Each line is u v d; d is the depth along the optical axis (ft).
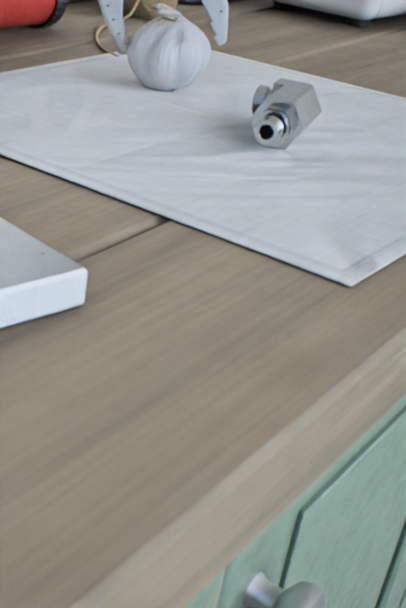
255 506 0.882
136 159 1.538
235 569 1.203
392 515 1.937
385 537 1.972
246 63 2.218
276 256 1.233
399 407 1.656
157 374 0.959
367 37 2.658
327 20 2.835
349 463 1.518
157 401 0.915
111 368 0.963
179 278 1.164
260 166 1.554
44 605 0.670
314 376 0.979
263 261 1.228
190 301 1.110
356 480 1.567
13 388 0.916
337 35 2.637
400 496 1.924
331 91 2.040
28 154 1.520
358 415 1.045
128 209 1.357
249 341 1.035
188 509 0.776
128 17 2.570
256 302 1.121
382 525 1.895
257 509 0.891
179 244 1.257
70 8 2.699
